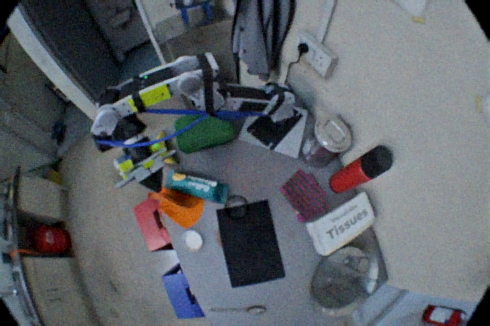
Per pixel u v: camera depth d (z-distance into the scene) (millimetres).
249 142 620
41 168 1155
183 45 866
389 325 576
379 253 453
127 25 1670
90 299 886
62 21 505
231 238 505
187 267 475
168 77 279
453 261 124
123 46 1966
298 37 447
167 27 848
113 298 941
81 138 1564
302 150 582
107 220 1219
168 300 993
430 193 230
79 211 1236
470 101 76
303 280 450
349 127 482
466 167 116
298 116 637
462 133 116
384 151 315
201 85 305
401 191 334
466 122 99
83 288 899
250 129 619
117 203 1278
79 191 1315
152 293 1006
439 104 156
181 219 525
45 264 566
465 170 120
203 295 440
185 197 547
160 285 1039
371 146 414
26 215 602
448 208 171
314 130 459
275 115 517
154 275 1068
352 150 508
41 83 1127
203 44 922
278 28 524
